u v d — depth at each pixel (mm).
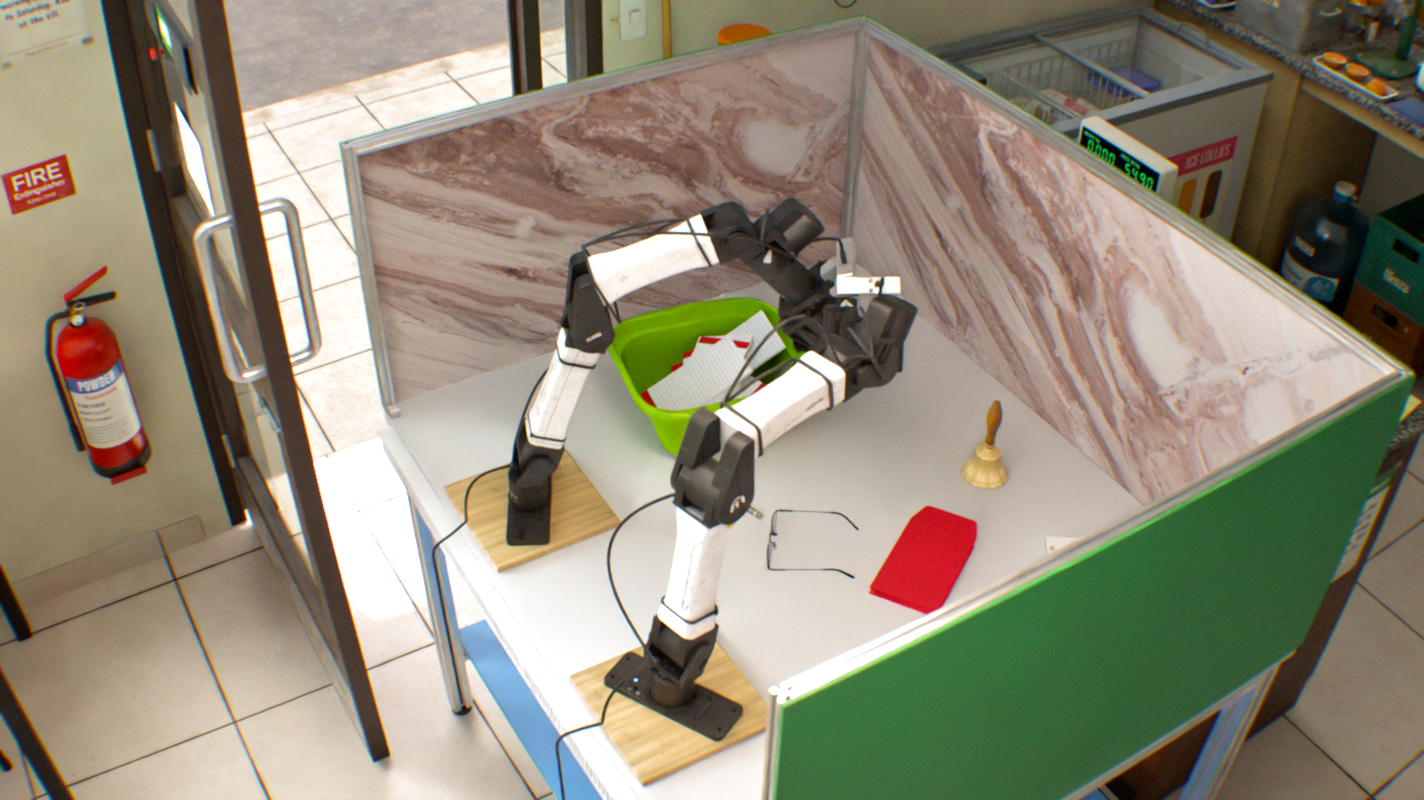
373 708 2763
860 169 2711
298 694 3014
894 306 1821
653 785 1831
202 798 2769
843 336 1953
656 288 2643
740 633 2052
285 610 3216
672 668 1879
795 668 1999
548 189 2376
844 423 2438
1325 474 1669
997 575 2148
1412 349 3828
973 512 2262
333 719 2962
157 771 2816
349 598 3254
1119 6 4071
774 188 2654
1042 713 1592
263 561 3342
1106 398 2279
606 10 3170
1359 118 3649
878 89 2562
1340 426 1610
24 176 2593
